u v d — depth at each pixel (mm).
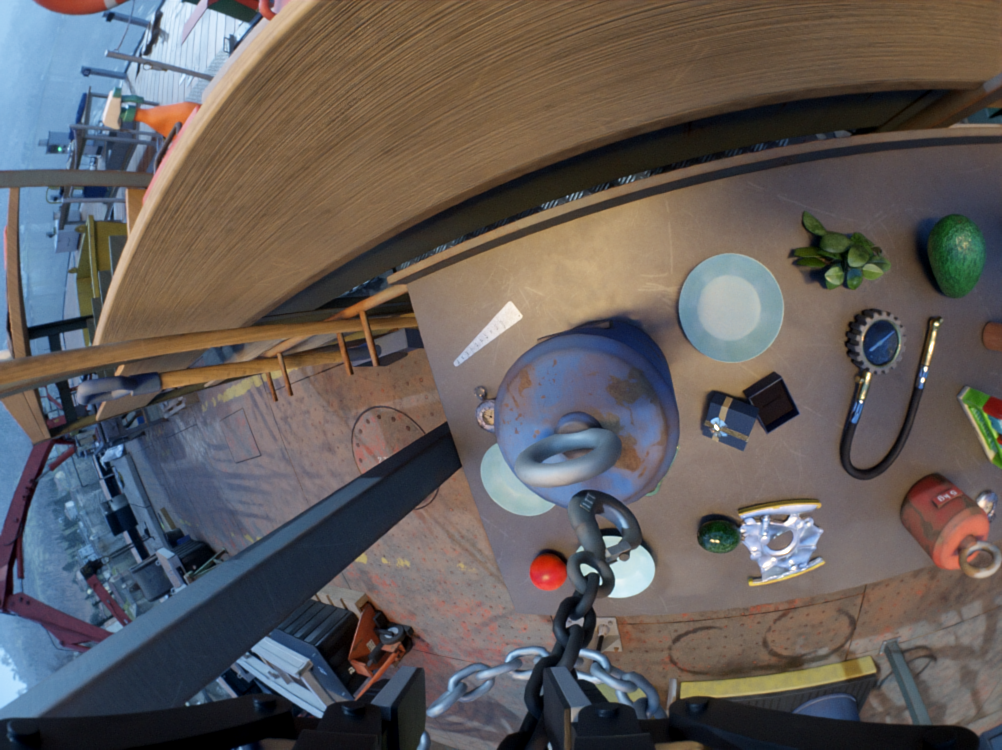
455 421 534
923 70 152
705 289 369
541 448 266
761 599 430
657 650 1479
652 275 390
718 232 351
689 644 1410
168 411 2626
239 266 365
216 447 2536
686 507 442
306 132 196
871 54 157
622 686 144
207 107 135
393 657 1911
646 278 394
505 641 1814
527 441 301
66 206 1848
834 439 351
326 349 1167
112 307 274
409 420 1620
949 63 124
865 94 241
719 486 420
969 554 205
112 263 568
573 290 427
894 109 262
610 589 168
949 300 252
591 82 230
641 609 505
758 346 352
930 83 169
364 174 288
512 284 452
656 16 155
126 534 8689
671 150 420
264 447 2180
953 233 190
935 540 242
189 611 183
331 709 54
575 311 433
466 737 2436
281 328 527
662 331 402
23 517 2957
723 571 443
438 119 240
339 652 1887
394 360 1444
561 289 432
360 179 294
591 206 363
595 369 266
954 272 205
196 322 479
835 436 350
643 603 501
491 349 484
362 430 1745
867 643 1066
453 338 500
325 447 1903
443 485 1647
